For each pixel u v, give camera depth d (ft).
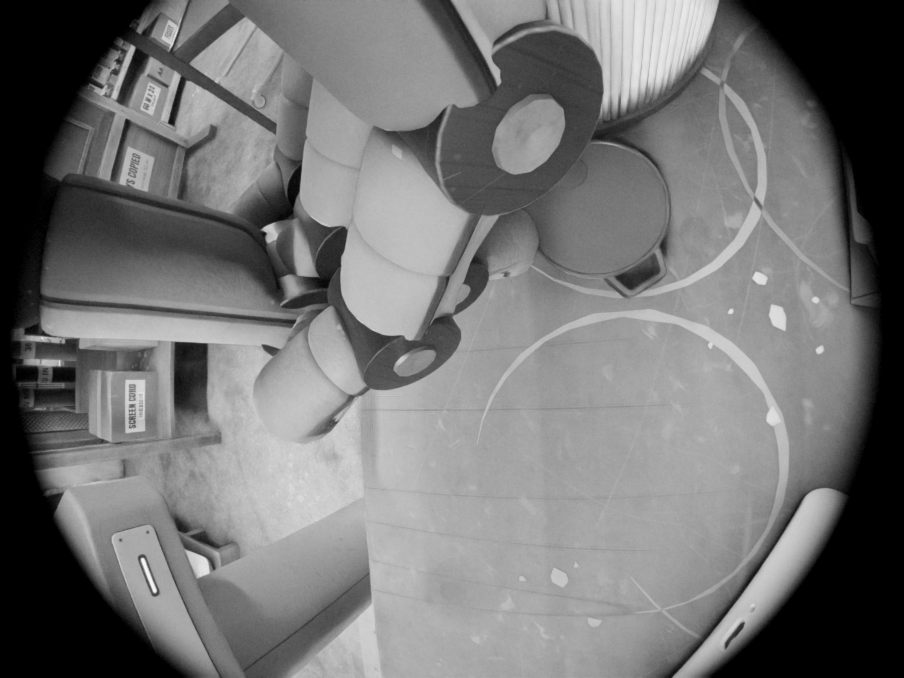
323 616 1.263
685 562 0.247
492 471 0.320
